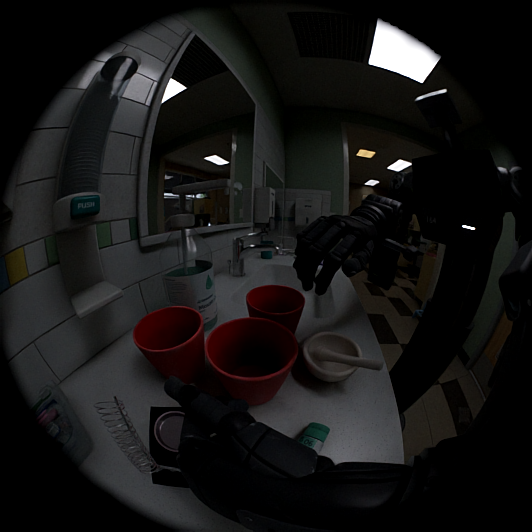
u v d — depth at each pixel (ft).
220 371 0.426
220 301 1.460
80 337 0.465
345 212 5.342
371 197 0.714
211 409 0.165
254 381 0.406
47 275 0.269
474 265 0.581
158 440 0.263
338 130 4.259
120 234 0.779
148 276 1.077
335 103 3.522
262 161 3.119
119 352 0.669
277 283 2.728
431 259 5.329
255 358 0.764
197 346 0.594
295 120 4.570
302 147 4.965
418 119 2.187
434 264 5.060
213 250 1.975
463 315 0.687
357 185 24.069
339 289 1.760
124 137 0.529
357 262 0.374
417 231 11.061
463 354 1.995
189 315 0.768
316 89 2.929
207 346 0.530
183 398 0.182
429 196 0.749
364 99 2.701
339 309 1.350
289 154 5.210
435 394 1.629
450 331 0.810
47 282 0.268
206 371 0.719
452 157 0.372
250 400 0.498
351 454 0.266
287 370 0.458
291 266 2.617
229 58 0.872
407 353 1.403
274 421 0.476
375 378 0.621
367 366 0.523
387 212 0.584
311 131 4.600
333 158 4.785
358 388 0.589
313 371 0.629
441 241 0.743
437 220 0.727
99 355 0.569
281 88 3.132
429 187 0.721
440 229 0.721
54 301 0.311
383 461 0.171
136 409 0.381
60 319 0.339
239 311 1.317
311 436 0.344
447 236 0.665
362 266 0.388
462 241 0.522
